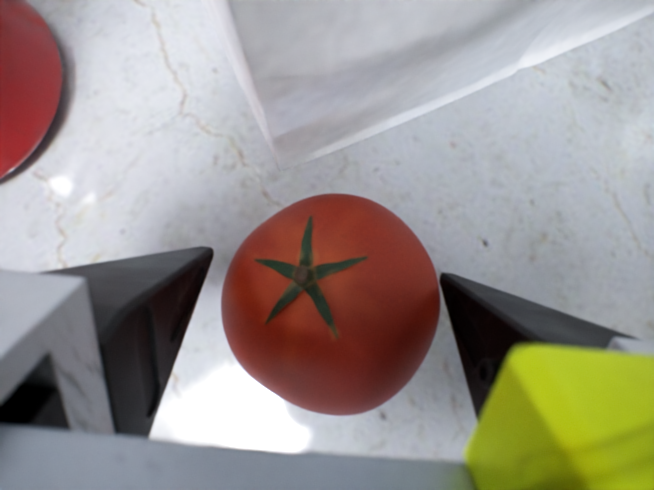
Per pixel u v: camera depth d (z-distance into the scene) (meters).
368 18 0.077
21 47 0.126
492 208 0.152
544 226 0.152
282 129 0.113
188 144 0.151
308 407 0.097
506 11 0.098
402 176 0.152
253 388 0.142
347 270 0.093
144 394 0.069
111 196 0.148
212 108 0.153
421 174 0.153
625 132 0.157
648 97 0.159
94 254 0.145
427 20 0.085
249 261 0.102
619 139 0.157
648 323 0.150
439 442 0.142
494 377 0.074
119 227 0.147
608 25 0.156
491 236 0.151
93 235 0.146
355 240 0.096
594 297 0.150
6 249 0.144
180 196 0.149
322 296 0.092
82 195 0.147
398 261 0.095
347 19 0.075
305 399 0.094
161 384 0.076
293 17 0.068
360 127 0.142
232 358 0.143
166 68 0.154
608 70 0.160
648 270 0.152
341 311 0.090
